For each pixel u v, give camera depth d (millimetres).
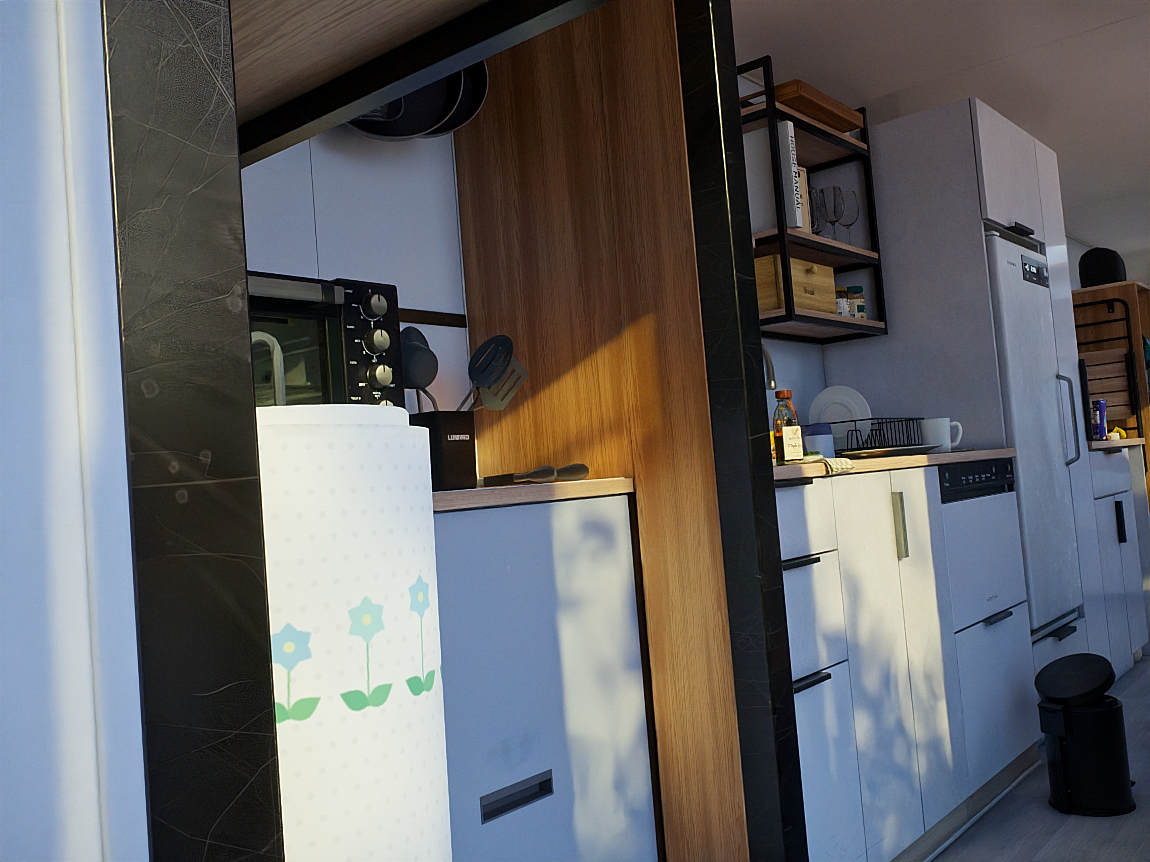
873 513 2296
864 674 2183
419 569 387
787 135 2861
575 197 2000
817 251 3126
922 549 2489
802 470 2030
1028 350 3286
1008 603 2929
